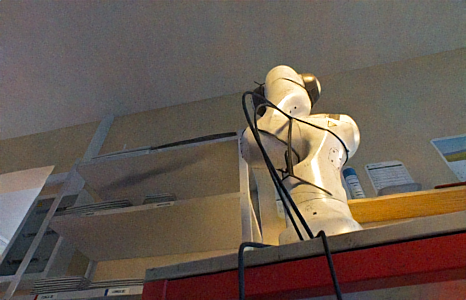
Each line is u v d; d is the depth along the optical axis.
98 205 1.393
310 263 0.261
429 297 0.336
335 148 0.555
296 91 0.699
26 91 2.616
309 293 0.257
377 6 2.059
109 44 2.293
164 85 2.549
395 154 1.702
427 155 1.643
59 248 1.658
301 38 2.232
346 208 0.462
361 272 0.240
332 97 2.218
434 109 1.877
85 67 2.438
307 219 0.392
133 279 1.083
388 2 2.040
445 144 1.665
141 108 2.728
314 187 0.482
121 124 2.684
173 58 2.369
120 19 2.155
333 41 2.244
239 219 1.318
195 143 1.516
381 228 0.256
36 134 2.949
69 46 2.310
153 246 1.516
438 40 2.224
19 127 2.920
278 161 0.607
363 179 1.635
